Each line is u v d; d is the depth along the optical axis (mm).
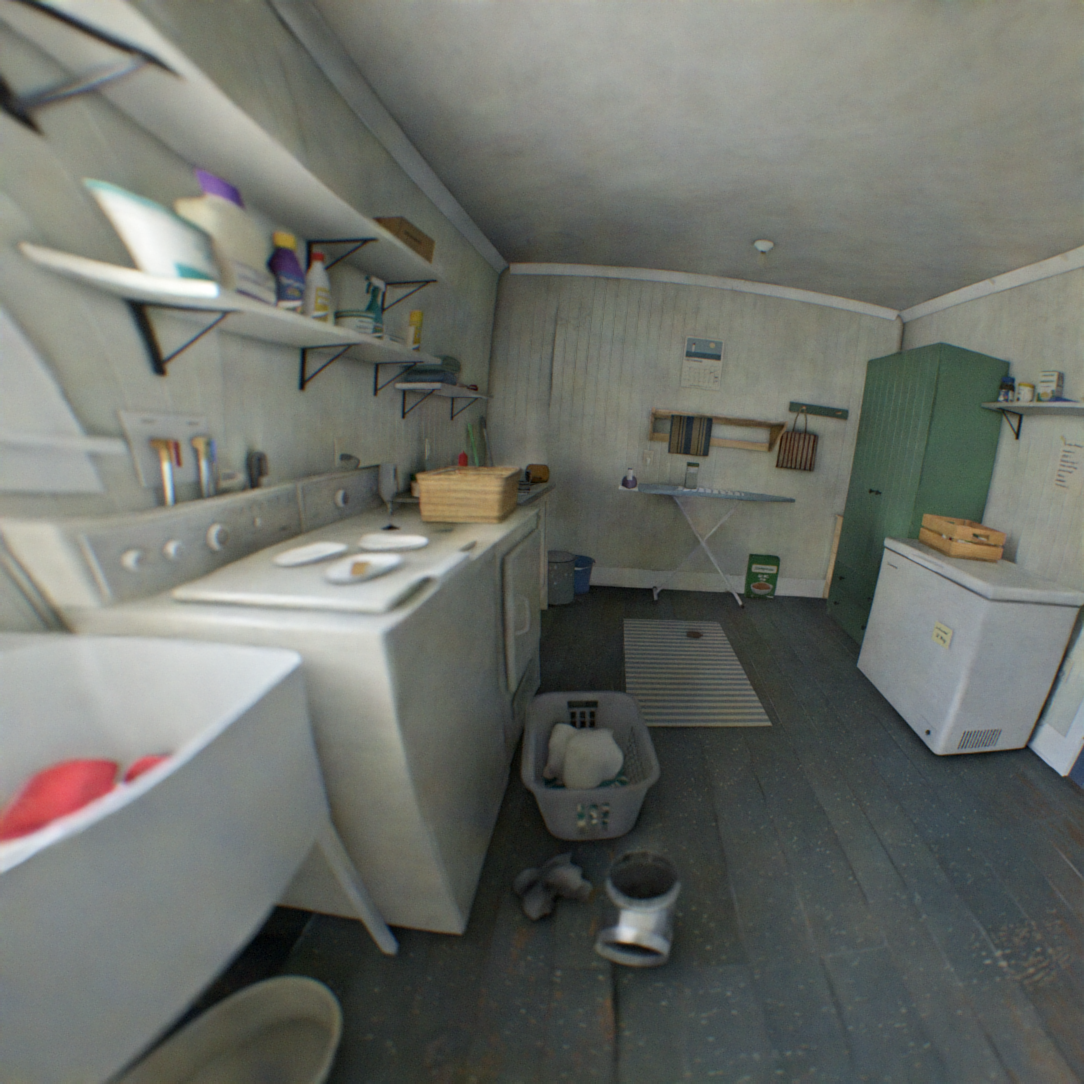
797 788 1799
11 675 554
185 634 674
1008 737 2020
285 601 749
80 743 613
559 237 2506
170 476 809
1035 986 942
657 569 3991
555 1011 882
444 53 1067
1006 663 1862
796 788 1799
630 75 1088
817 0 875
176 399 822
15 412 608
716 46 982
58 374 652
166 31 615
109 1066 379
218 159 794
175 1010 414
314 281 1050
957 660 1913
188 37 843
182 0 847
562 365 3344
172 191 787
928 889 1327
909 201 1658
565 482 3657
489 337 3141
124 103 727
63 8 618
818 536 4047
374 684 755
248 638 695
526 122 1302
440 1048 743
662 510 3824
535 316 3185
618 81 1111
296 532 1245
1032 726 2021
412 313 1686
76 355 669
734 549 4005
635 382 3453
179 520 778
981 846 1506
